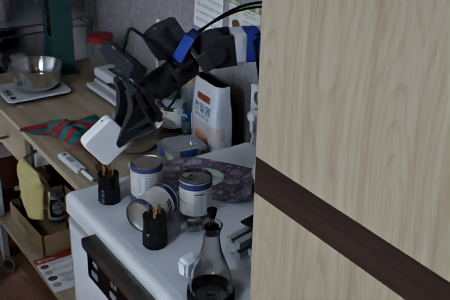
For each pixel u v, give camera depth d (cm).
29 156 225.0
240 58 138.4
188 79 139.6
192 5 227.4
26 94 248.9
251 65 208.4
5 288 287.2
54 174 322.3
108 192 173.3
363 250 92.6
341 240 95.8
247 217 162.0
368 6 82.0
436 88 76.6
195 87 214.2
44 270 257.0
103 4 281.4
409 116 80.7
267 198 108.2
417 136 80.4
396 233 86.8
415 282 86.0
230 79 219.2
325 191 96.3
